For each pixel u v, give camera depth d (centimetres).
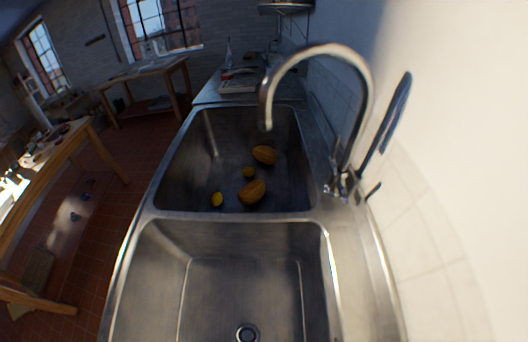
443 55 13.4
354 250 34.3
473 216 11.5
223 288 55.6
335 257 33.7
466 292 10.0
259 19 203.4
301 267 58.5
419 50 17.1
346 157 36.3
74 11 138.5
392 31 21.4
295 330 44.7
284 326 45.9
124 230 127.7
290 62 22.1
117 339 21.3
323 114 63.4
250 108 84.3
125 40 209.9
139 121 266.7
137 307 30.7
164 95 273.5
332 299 29.8
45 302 50.1
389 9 20.1
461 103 12.6
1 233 34.0
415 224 21.1
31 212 129.4
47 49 176.6
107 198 151.8
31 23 115.8
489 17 5.7
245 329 45.5
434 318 13.1
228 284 56.7
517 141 6.5
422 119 19.6
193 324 45.8
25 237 103.5
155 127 245.8
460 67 11.5
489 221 9.4
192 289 54.7
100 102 263.1
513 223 6.6
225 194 85.5
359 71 22.4
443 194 16.3
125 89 257.9
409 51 19.1
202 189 85.9
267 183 89.7
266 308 50.6
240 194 75.1
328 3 44.1
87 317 71.7
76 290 83.5
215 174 95.0
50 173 75.1
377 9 23.2
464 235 12.4
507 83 6.5
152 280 39.3
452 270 12.9
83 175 147.4
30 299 40.7
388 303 22.3
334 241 36.2
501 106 7.7
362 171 39.0
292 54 21.4
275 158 92.1
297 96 89.2
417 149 21.2
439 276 14.7
